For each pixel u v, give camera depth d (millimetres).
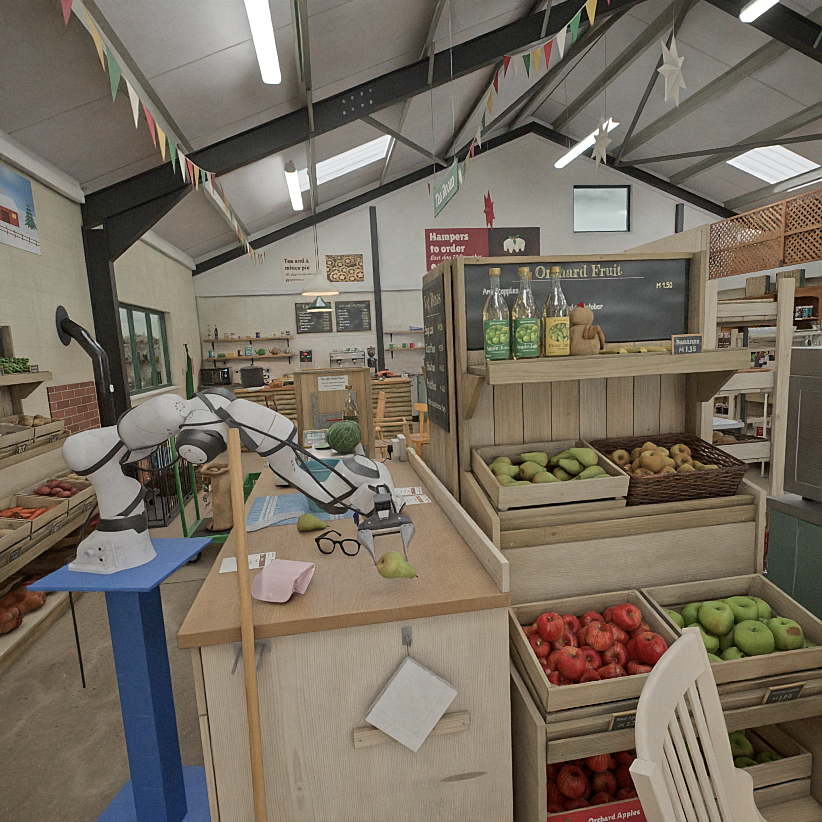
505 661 1279
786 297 2342
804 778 1499
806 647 1411
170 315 7805
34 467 3360
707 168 9510
